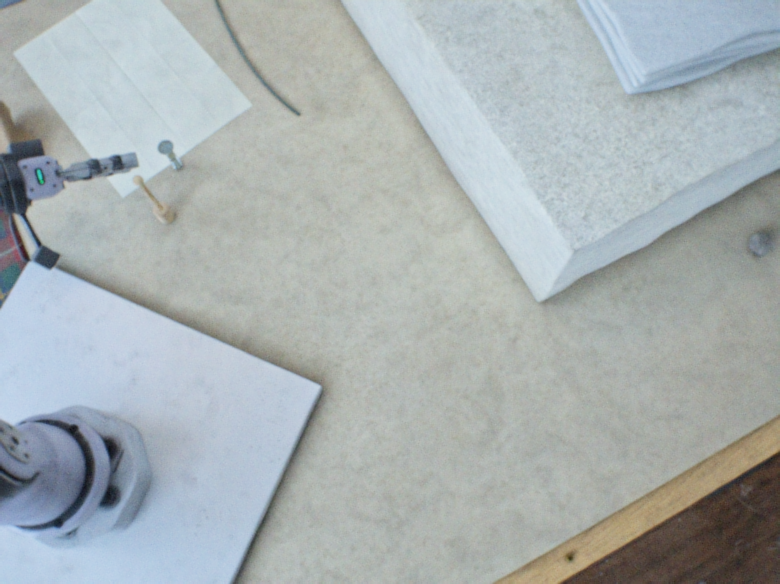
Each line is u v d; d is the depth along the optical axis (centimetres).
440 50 70.7
